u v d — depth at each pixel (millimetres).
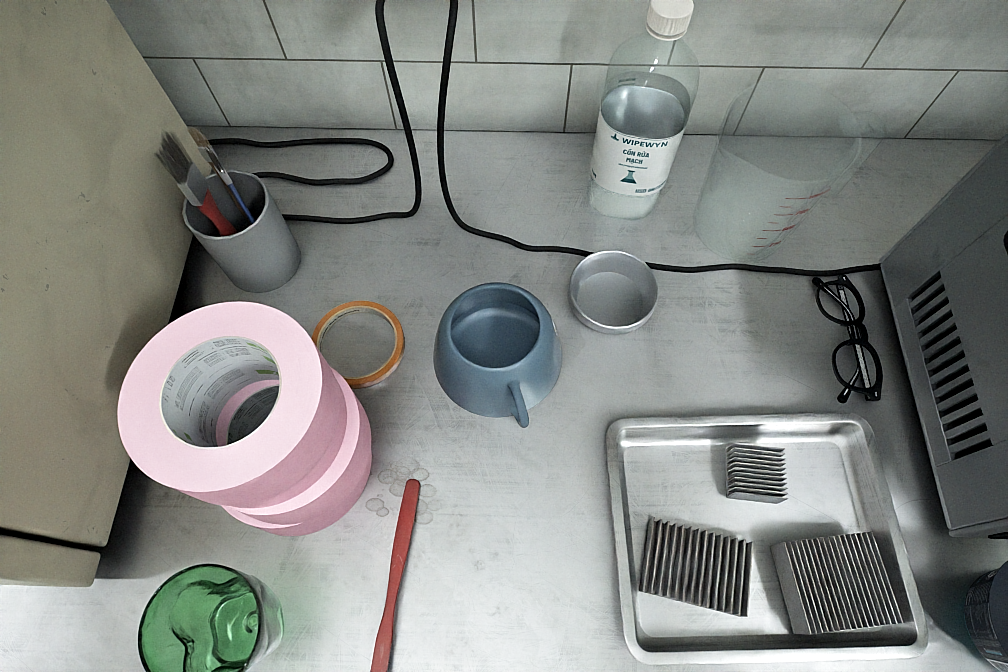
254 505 462
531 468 580
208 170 692
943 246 555
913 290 596
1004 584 480
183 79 689
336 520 559
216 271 670
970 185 524
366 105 716
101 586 540
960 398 531
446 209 701
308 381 411
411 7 600
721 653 488
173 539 556
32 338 445
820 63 645
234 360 457
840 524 554
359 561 547
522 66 660
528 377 551
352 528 558
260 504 462
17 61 426
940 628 522
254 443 394
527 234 687
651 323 641
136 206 562
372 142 734
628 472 575
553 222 693
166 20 621
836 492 566
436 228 691
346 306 637
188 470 387
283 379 412
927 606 529
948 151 731
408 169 725
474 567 544
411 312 648
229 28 628
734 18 601
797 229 687
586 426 596
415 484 567
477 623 526
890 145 735
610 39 626
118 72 533
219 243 573
